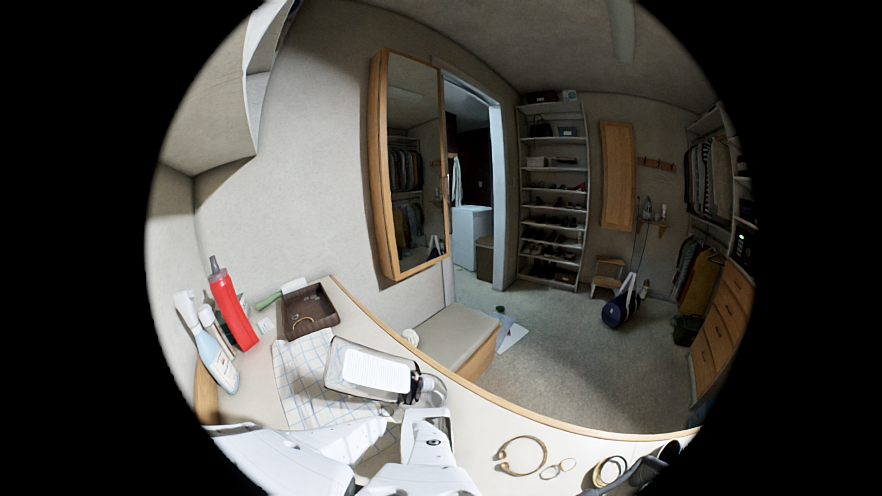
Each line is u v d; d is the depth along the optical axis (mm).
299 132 486
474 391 251
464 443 163
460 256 2866
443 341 914
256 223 436
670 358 634
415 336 864
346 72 527
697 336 441
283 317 357
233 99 84
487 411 212
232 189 328
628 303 1200
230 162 292
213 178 244
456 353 831
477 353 881
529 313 1736
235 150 246
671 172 1011
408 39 667
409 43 684
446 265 1281
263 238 467
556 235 2259
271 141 408
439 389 258
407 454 98
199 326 91
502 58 1137
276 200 487
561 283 2052
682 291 892
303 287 514
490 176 3875
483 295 2129
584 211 1675
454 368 757
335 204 684
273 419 120
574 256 1972
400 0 391
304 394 200
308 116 490
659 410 324
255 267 447
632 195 1376
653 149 1101
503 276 2100
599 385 805
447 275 1306
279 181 481
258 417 102
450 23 687
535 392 922
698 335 431
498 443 157
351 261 783
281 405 157
